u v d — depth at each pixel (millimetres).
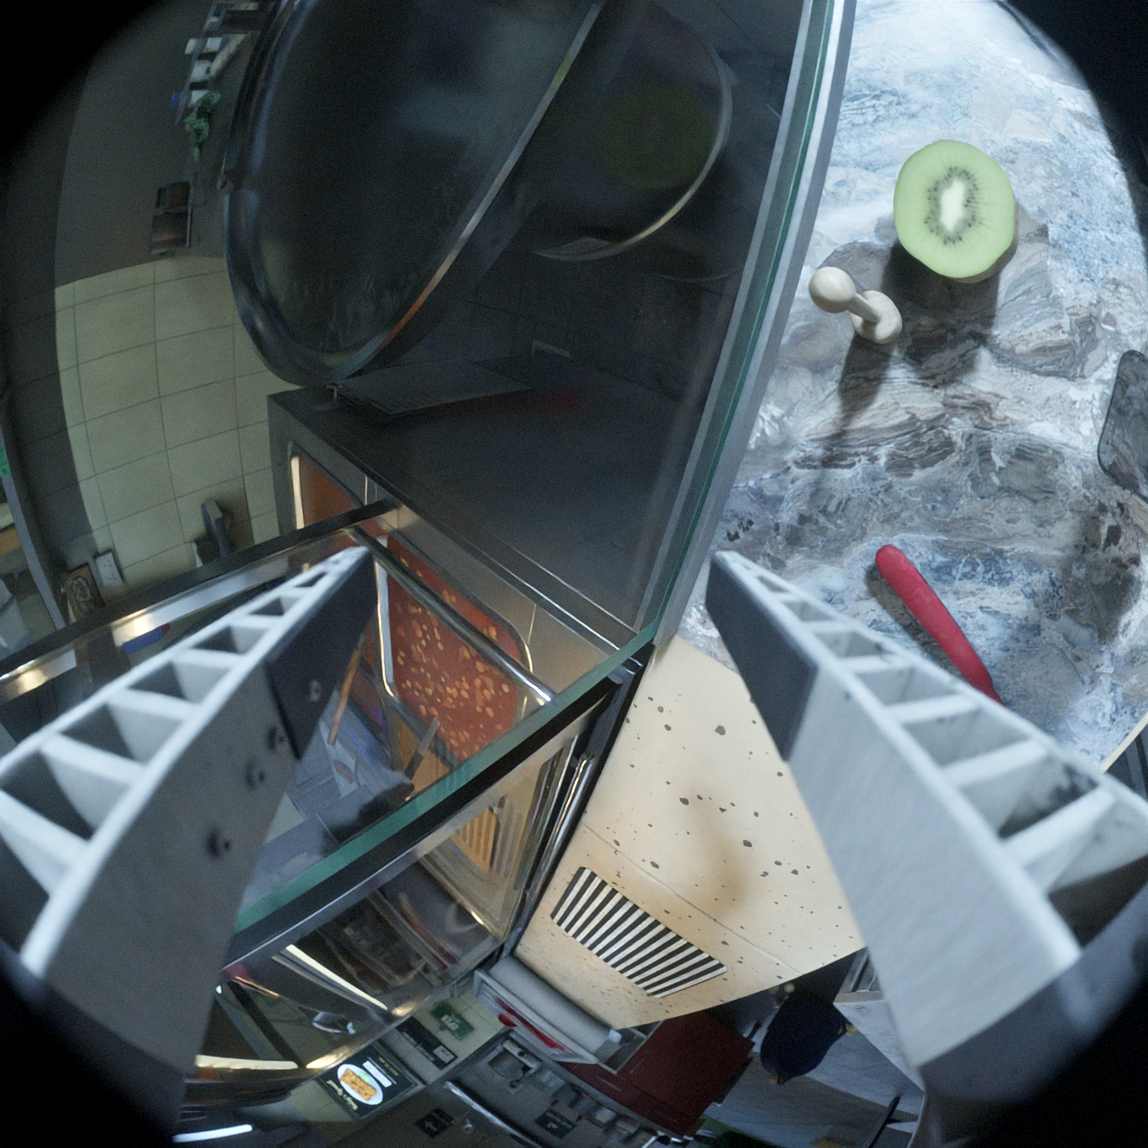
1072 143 72
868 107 131
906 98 117
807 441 221
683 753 346
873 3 91
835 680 54
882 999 298
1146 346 91
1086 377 120
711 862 368
